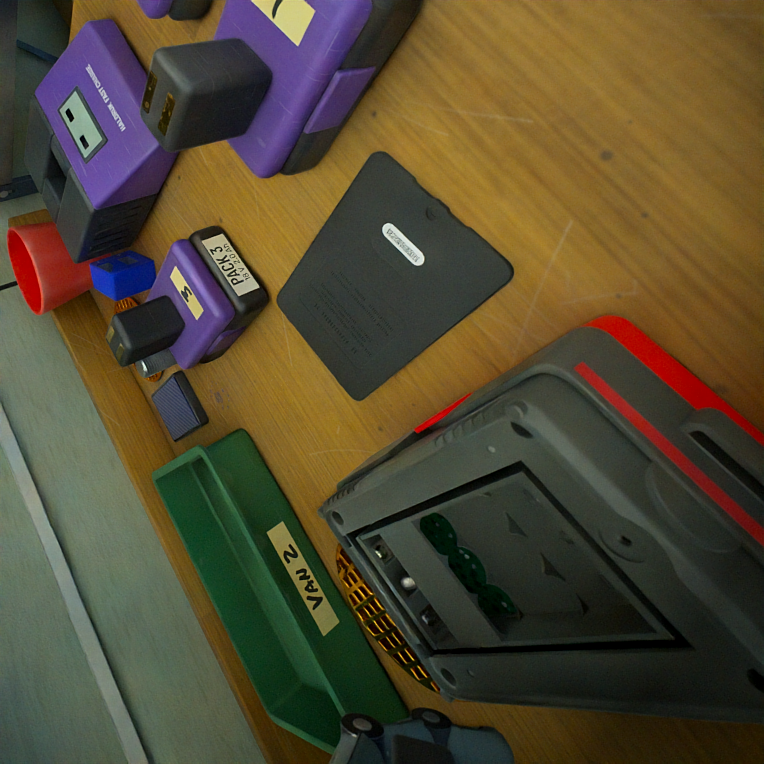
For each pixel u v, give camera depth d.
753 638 0.130
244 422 0.455
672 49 0.159
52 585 0.539
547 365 0.170
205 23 0.337
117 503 0.596
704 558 0.139
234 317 0.363
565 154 0.191
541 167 0.199
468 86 0.212
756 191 0.153
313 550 0.417
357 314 0.298
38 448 0.605
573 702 0.179
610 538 0.155
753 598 0.134
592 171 0.185
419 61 0.226
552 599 0.196
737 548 0.142
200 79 0.219
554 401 0.162
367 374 0.306
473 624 0.211
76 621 0.515
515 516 0.198
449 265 0.240
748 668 0.134
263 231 0.352
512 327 0.227
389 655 0.368
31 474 0.589
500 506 0.202
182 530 0.545
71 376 0.659
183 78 0.218
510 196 0.211
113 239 0.487
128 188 0.410
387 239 0.265
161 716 0.508
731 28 0.147
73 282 0.565
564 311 0.207
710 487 0.148
